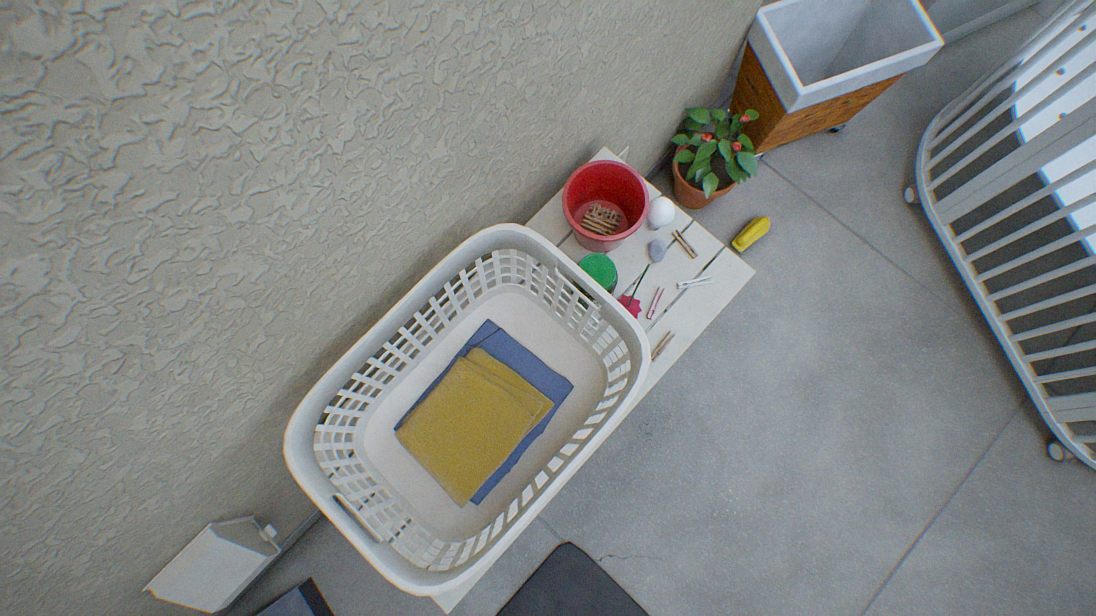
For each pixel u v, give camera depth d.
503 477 1.188
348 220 0.813
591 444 0.960
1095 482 1.884
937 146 2.159
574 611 1.804
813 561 1.839
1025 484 1.885
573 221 1.166
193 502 1.071
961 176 2.131
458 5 0.676
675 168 1.931
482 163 1.007
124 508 0.895
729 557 1.844
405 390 1.231
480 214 1.158
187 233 0.602
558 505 1.886
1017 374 1.965
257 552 1.272
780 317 2.019
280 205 0.682
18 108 0.403
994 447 1.912
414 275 1.119
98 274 0.552
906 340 1.996
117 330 0.622
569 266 1.030
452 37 0.708
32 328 0.538
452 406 1.167
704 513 1.875
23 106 0.405
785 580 1.827
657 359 1.243
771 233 2.089
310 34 0.546
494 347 1.230
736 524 1.867
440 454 1.144
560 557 1.841
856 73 1.640
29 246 0.480
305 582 1.838
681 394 1.962
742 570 1.835
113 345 0.633
